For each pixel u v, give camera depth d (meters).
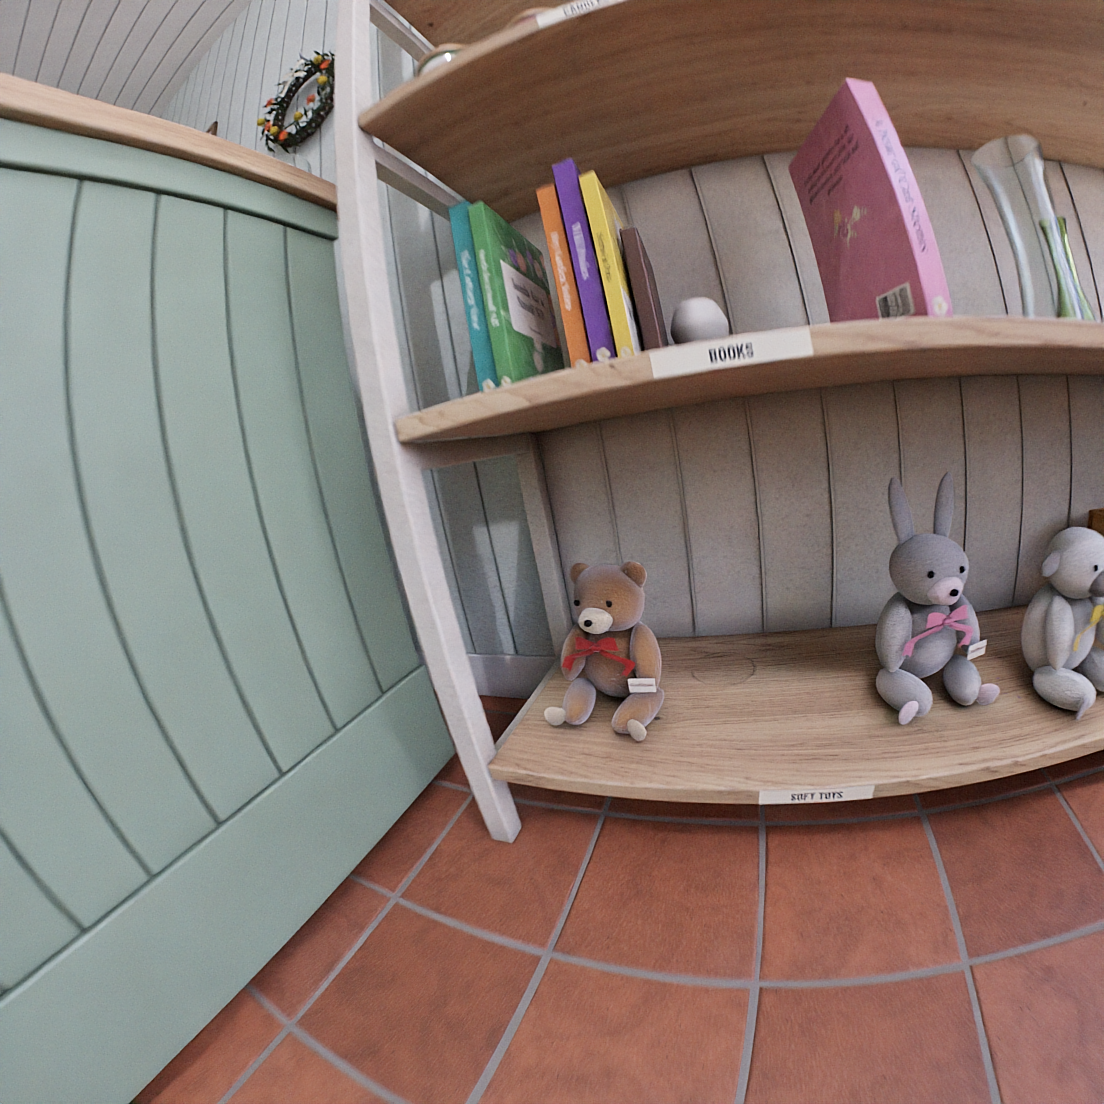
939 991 0.147
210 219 0.288
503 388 0.314
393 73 0.549
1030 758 0.219
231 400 0.345
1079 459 0.346
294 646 0.402
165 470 0.282
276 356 0.394
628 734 0.452
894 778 0.280
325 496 0.462
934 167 0.323
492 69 0.252
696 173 0.461
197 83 0.736
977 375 0.394
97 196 0.165
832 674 0.459
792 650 0.539
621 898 0.364
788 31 0.189
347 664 0.467
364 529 0.518
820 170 0.285
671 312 0.537
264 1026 0.193
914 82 0.204
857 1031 0.152
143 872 0.190
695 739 0.418
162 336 0.267
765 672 0.507
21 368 0.147
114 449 0.235
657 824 0.458
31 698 0.151
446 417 0.338
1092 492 0.344
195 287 0.291
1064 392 0.336
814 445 0.518
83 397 0.204
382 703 0.503
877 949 0.216
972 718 0.299
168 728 0.257
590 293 0.342
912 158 0.332
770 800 0.325
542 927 0.341
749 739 0.396
